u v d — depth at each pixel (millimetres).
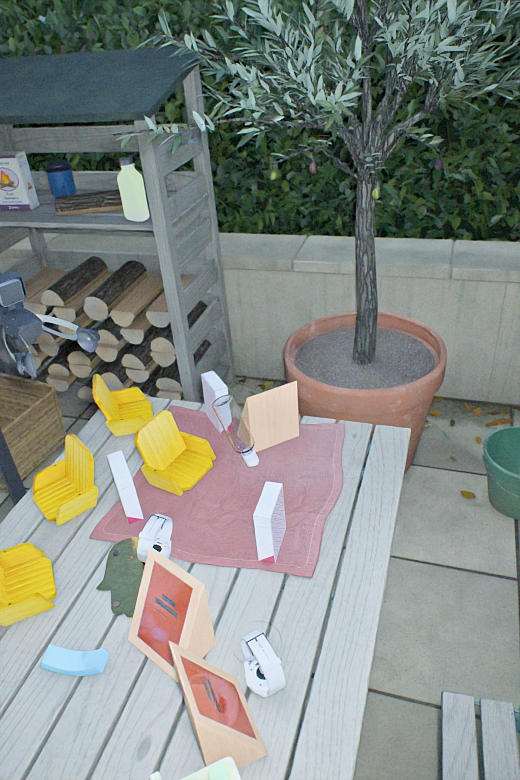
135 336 2148
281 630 758
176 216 1904
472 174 2283
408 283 2129
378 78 2303
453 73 1372
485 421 2204
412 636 1521
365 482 964
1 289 1048
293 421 1048
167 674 722
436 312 2158
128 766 640
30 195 2094
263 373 2548
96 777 633
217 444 1071
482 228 2430
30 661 751
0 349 2346
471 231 2508
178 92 2411
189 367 2105
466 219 2364
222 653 739
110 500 979
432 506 1880
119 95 1690
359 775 1268
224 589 816
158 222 1821
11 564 869
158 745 655
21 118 1701
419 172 2441
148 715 683
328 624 760
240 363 2556
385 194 2385
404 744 1311
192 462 1023
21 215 2063
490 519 1817
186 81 1916
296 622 766
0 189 2083
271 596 801
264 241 2368
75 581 848
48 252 2484
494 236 2491
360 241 1669
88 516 963
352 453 1025
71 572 862
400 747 1307
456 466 2020
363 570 823
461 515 1840
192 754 644
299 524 898
